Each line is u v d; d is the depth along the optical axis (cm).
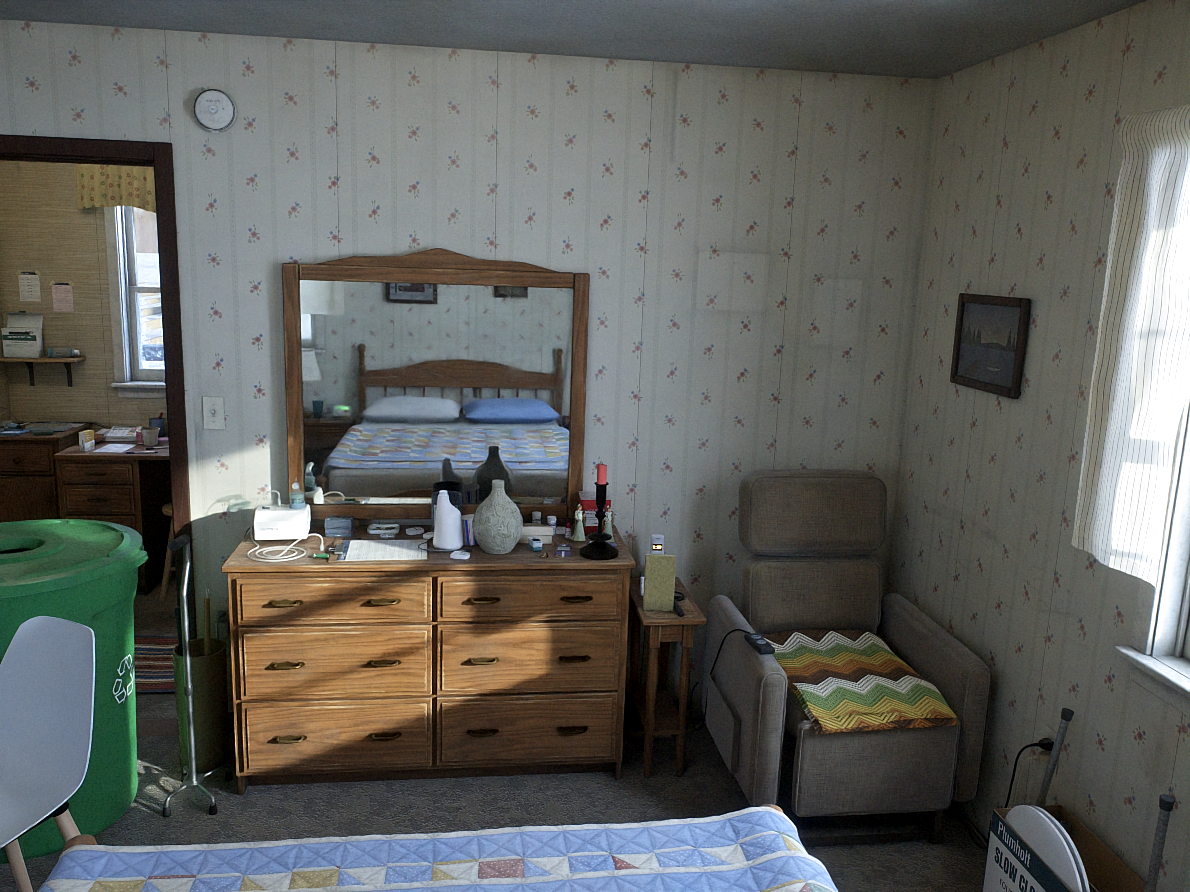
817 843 295.1
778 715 279.7
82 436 473.4
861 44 290.9
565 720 318.9
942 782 287.2
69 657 239.3
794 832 194.5
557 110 325.4
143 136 310.0
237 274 322.2
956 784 294.3
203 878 172.5
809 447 361.5
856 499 332.8
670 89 329.0
